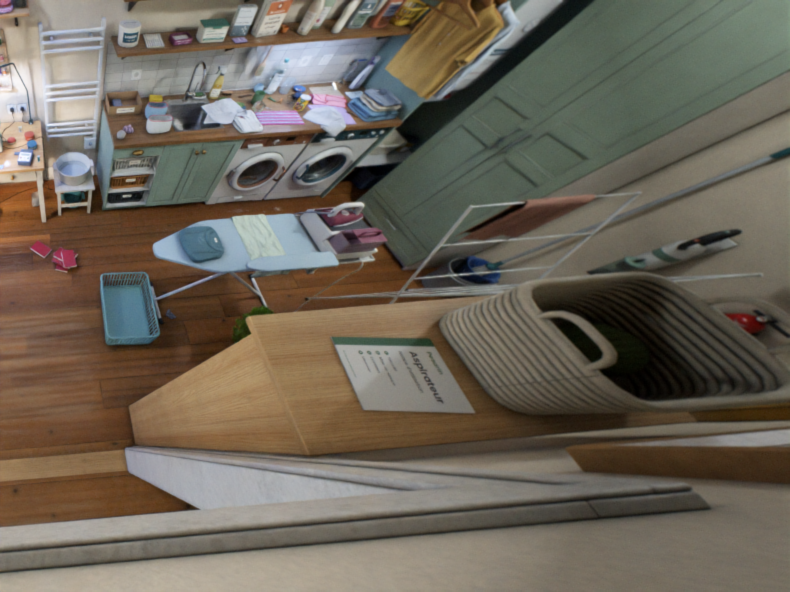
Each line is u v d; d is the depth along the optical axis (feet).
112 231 10.058
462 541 0.670
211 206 10.453
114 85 8.587
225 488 2.459
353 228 5.835
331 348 2.181
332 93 8.654
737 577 0.463
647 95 5.078
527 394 1.819
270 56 8.228
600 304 2.040
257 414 2.391
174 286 8.930
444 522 0.731
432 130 8.965
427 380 2.040
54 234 10.084
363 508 0.771
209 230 6.157
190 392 3.633
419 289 8.249
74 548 0.732
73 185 9.459
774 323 4.855
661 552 0.553
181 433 4.032
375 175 10.462
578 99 5.722
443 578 0.531
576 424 1.888
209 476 2.727
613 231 6.280
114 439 6.977
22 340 8.262
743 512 0.693
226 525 0.744
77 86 8.559
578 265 6.733
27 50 7.683
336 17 7.568
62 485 6.569
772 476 0.873
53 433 7.085
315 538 0.725
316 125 7.969
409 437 1.886
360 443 1.879
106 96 8.615
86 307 8.691
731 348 1.669
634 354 1.825
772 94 4.431
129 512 6.291
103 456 6.814
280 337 2.236
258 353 2.317
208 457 2.763
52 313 8.635
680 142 5.152
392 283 8.719
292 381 2.078
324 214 5.954
